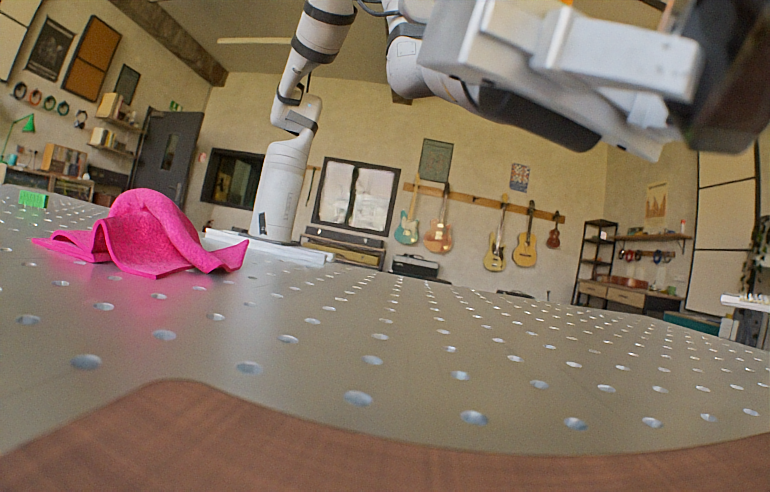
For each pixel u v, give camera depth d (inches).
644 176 140.31
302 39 19.61
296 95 24.68
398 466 3.29
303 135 25.17
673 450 3.49
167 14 118.60
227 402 3.79
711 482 2.46
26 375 2.32
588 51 3.21
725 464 2.76
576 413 5.23
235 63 177.20
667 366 8.74
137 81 123.99
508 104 5.18
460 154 183.86
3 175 56.97
